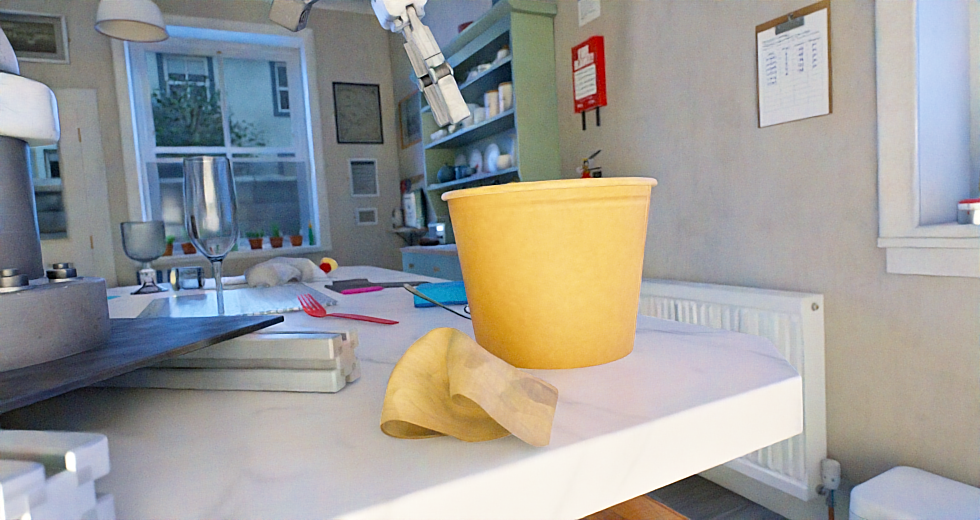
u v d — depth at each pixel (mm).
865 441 1505
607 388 354
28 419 366
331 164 4636
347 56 4671
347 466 262
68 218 3807
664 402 321
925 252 1326
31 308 319
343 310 767
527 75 2538
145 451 297
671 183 2051
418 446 280
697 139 1926
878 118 1385
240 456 282
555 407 308
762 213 1725
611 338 411
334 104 4614
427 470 252
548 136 2602
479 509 245
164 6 4035
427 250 3131
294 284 1126
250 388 394
